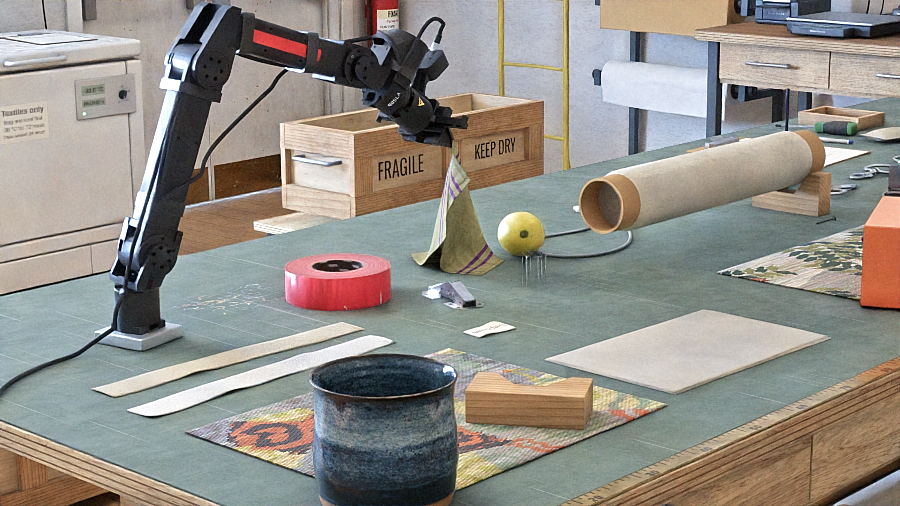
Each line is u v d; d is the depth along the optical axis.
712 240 2.968
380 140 4.811
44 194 6.171
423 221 3.137
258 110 7.865
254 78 7.820
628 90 6.905
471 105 5.463
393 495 1.741
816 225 3.073
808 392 2.159
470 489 1.851
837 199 3.287
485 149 5.166
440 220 2.727
